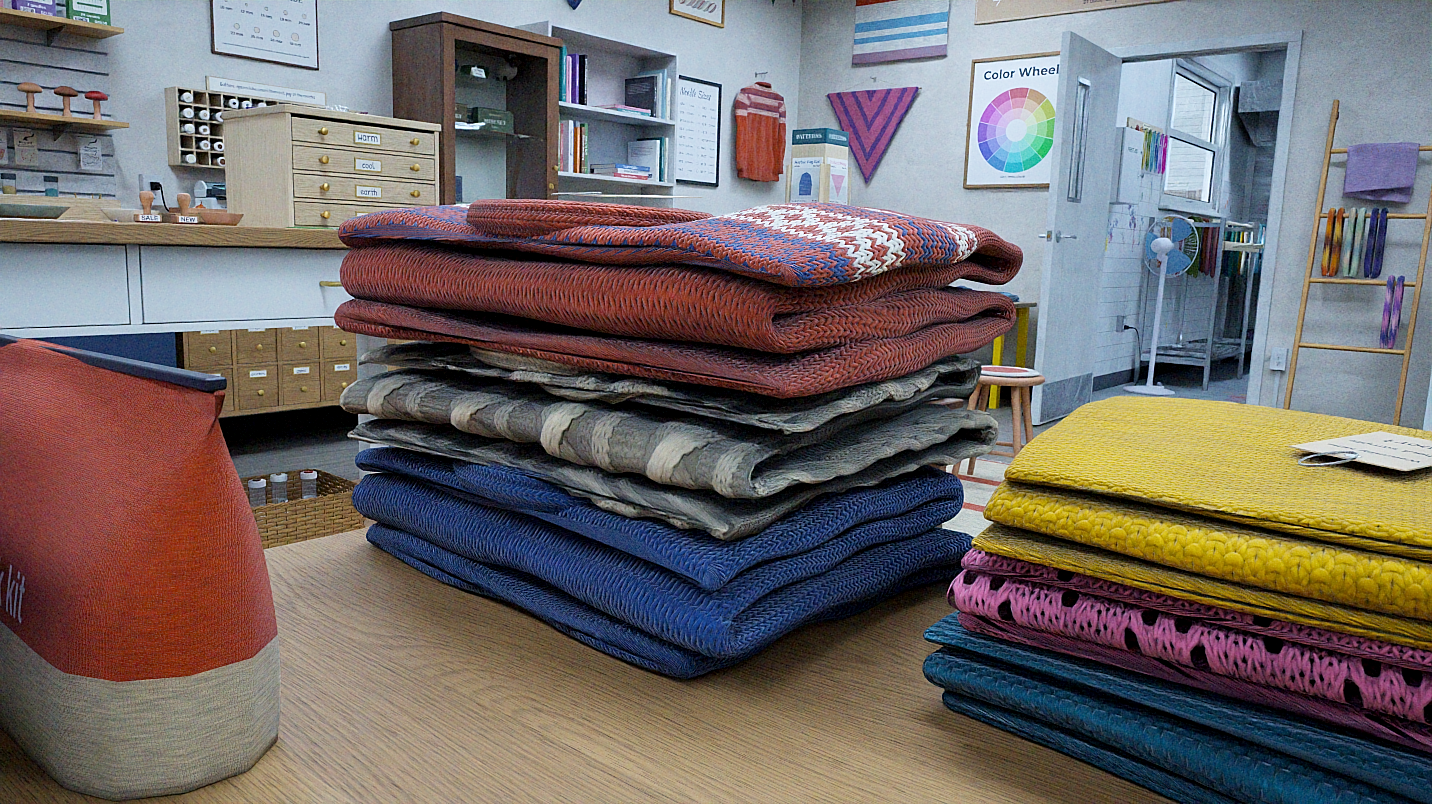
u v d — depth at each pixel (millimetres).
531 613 508
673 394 433
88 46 3729
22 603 350
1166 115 7325
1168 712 347
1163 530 334
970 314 526
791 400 436
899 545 534
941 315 487
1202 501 333
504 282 466
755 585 427
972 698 408
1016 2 6059
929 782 358
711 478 410
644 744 379
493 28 4615
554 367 468
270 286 1867
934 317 480
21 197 2047
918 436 505
